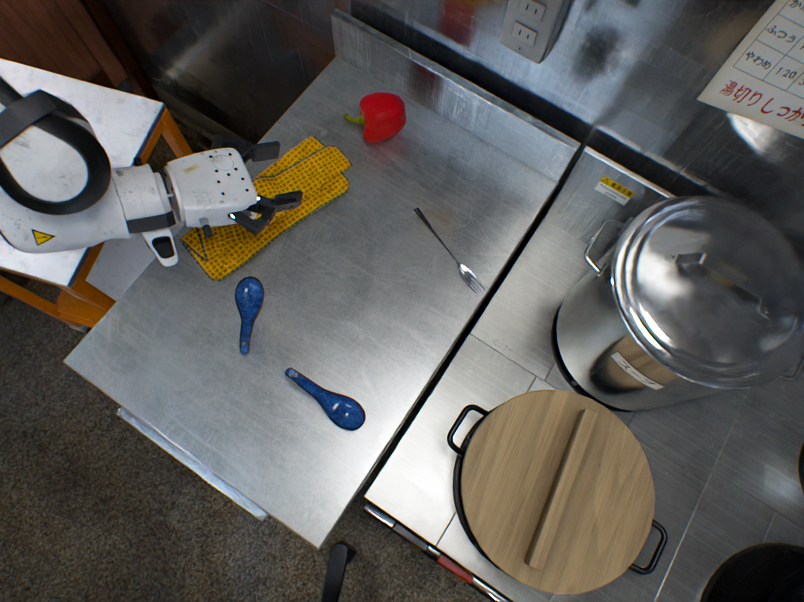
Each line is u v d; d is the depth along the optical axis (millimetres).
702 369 683
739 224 747
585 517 823
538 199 956
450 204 945
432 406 972
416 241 920
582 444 827
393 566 1484
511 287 1051
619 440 862
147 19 1457
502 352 1009
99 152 547
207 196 698
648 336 695
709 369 683
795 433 983
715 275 713
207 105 1716
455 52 902
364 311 877
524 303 1042
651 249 728
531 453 851
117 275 1382
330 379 840
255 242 904
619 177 877
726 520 930
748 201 808
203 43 1387
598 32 720
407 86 986
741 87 646
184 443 801
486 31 828
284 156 949
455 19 843
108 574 1449
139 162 674
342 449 807
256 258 899
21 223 602
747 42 615
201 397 823
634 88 760
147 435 854
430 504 919
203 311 866
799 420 991
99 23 1560
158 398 820
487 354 1007
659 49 691
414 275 901
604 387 875
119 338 847
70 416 1575
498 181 964
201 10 1258
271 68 1294
